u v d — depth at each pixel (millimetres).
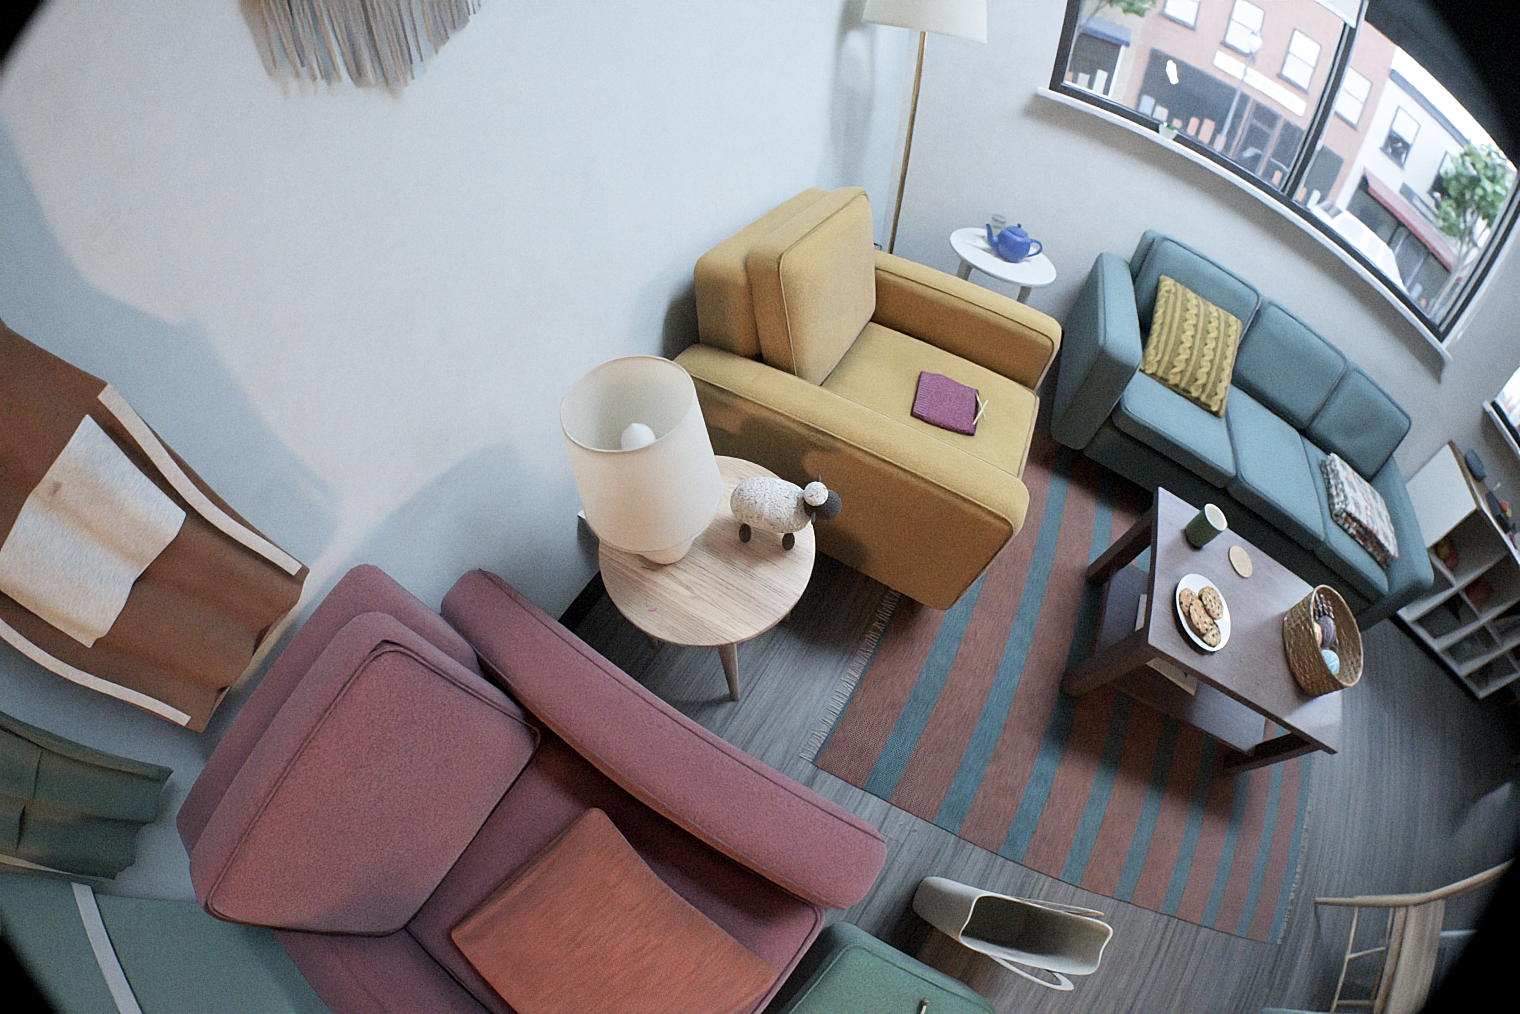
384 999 358
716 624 793
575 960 464
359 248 433
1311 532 936
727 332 1043
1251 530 1146
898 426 928
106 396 188
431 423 657
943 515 891
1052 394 1844
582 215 718
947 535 925
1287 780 818
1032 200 1622
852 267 1111
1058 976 492
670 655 1278
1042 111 1313
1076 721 1095
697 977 467
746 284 930
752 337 1046
